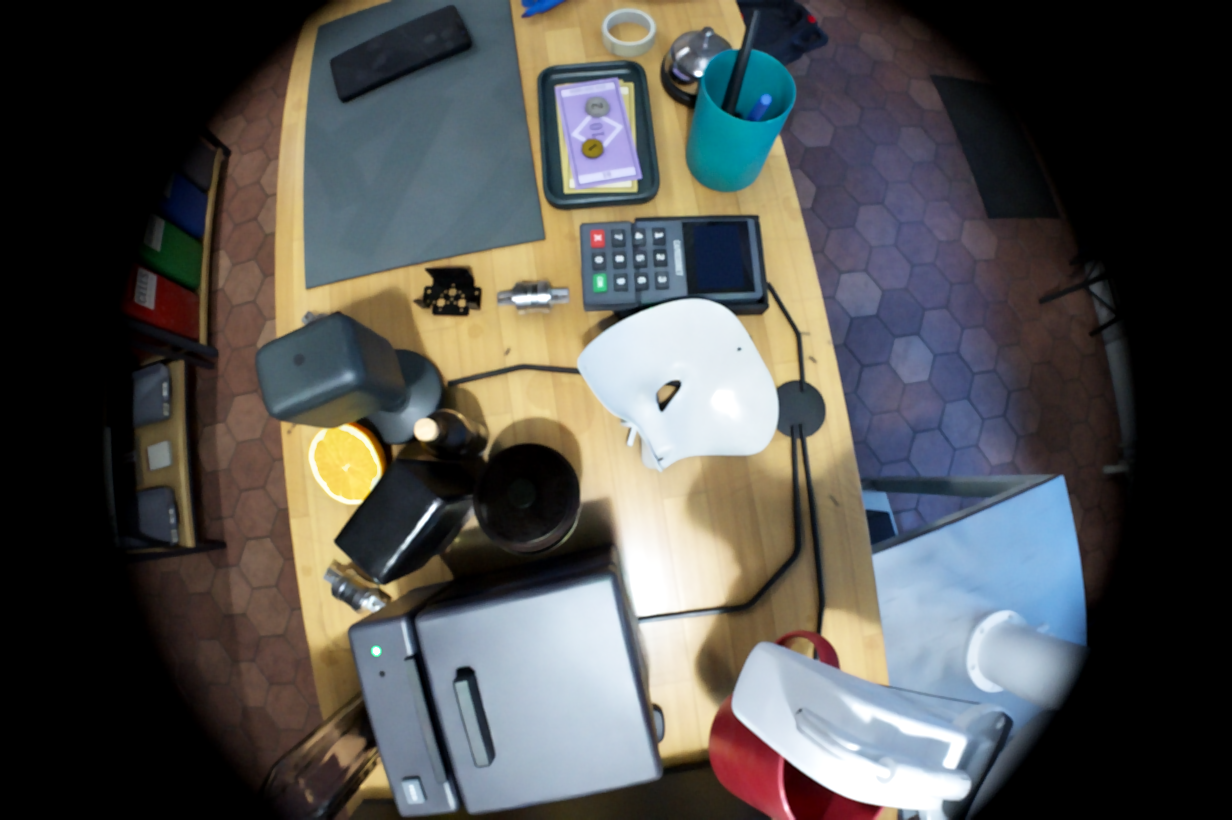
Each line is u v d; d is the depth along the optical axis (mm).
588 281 399
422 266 430
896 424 1389
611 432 419
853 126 1487
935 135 1491
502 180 436
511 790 271
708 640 403
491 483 333
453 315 424
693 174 437
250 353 1378
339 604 400
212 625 1296
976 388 1404
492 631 281
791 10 1375
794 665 177
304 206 432
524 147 440
